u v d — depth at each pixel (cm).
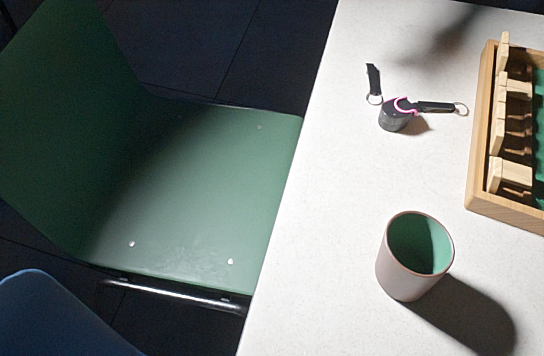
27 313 49.2
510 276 51.1
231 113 105.5
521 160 60.7
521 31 79.8
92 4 90.3
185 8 204.7
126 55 184.1
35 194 74.4
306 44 185.7
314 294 50.4
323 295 50.3
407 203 57.7
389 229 48.1
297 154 63.3
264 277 51.8
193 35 191.6
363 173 60.9
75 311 56.0
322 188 59.5
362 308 49.2
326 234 55.1
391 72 73.8
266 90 168.7
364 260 52.8
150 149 99.3
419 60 75.5
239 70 176.3
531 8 197.8
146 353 109.9
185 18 199.7
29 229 133.0
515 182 56.4
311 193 59.0
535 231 54.1
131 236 85.6
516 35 79.2
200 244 84.0
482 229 55.0
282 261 53.0
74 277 123.0
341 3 86.9
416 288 45.6
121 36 192.4
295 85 170.0
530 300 49.3
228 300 79.4
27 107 73.5
